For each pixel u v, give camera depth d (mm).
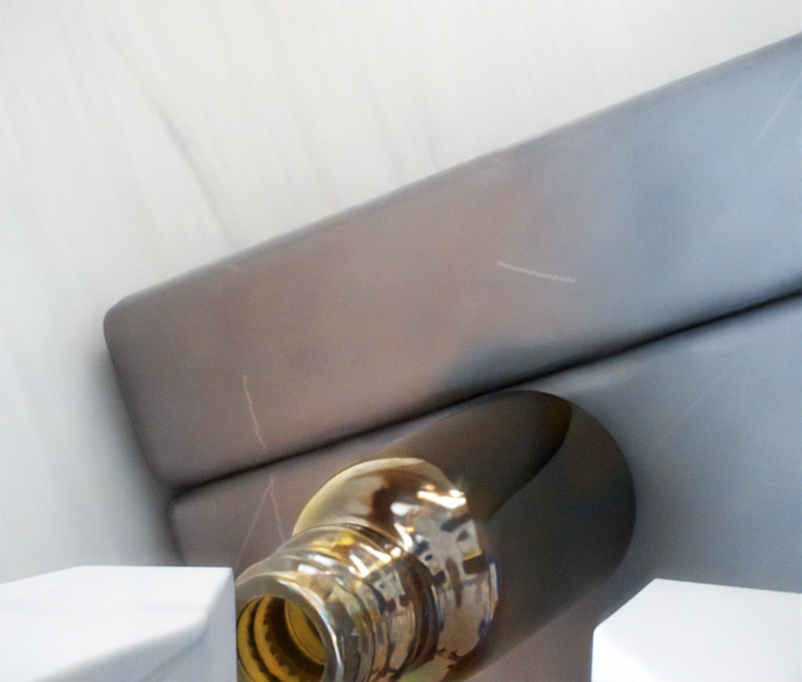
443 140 409
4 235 293
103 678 112
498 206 259
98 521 292
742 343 247
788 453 246
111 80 324
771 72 238
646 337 255
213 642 129
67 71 316
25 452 284
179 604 129
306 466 282
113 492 297
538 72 454
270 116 360
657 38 518
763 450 248
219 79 350
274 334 280
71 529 287
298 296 277
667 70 517
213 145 343
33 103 307
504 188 258
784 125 238
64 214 306
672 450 254
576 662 266
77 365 298
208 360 286
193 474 293
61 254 302
